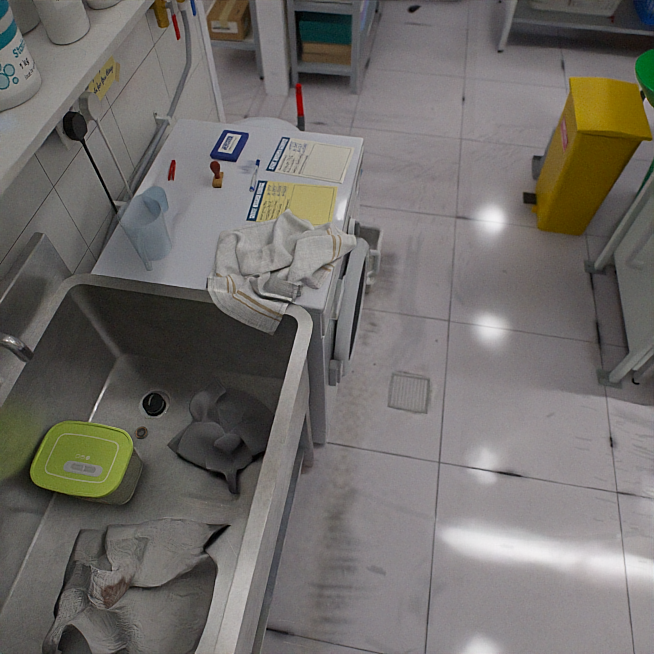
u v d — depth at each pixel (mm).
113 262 1200
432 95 2999
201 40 1757
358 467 1782
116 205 1359
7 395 979
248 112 2926
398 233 2391
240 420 1259
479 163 2659
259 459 1219
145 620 986
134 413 1287
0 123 734
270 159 1398
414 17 3518
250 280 1105
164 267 1190
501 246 2339
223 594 1059
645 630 1494
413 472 1770
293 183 1340
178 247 1224
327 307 1168
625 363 1839
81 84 799
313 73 3141
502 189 2549
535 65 3171
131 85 1373
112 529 1099
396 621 1520
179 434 1250
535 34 3382
